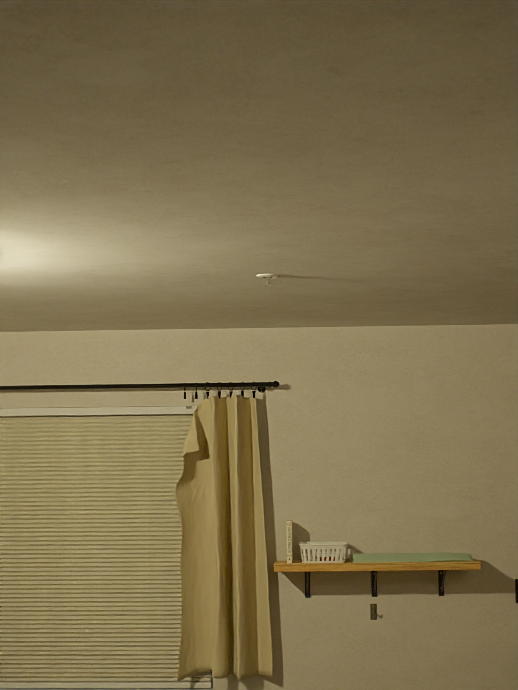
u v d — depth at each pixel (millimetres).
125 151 2285
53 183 2543
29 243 3251
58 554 5477
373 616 5348
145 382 5474
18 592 5455
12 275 3815
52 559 5478
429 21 1612
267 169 2443
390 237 3226
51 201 2722
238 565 5212
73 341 5501
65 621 5448
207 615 5356
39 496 5488
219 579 5211
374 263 3663
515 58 1767
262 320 5171
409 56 1755
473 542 5363
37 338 5508
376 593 5354
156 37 1663
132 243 3272
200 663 5362
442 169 2459
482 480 5385
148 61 1764
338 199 2739
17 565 5470
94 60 1756
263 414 5443
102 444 5505
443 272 3860
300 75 1839
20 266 3638
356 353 5451
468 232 3164
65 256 3468
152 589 5452
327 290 4253
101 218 2924
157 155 2319
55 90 1897
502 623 5329
